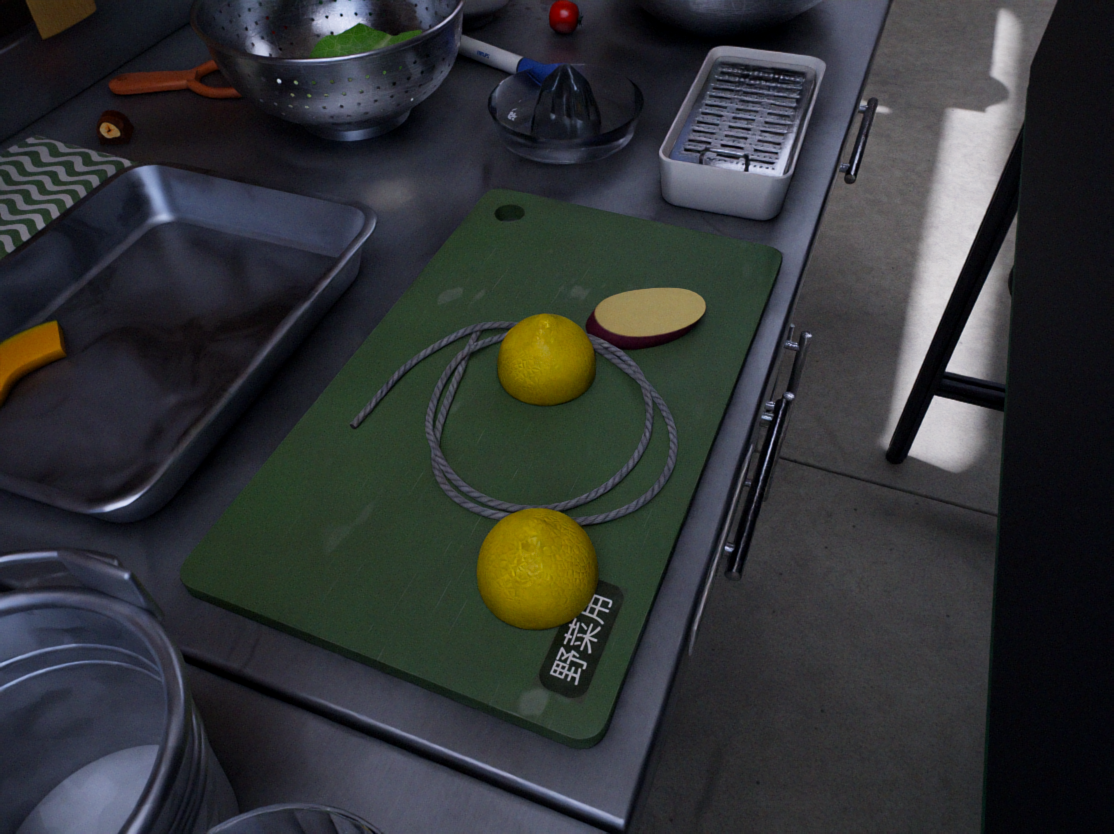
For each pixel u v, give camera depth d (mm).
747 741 1211
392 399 486
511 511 429
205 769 292
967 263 1213
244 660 394
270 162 679
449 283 555
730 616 1343
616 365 498
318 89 612
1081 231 605
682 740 1214
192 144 699
